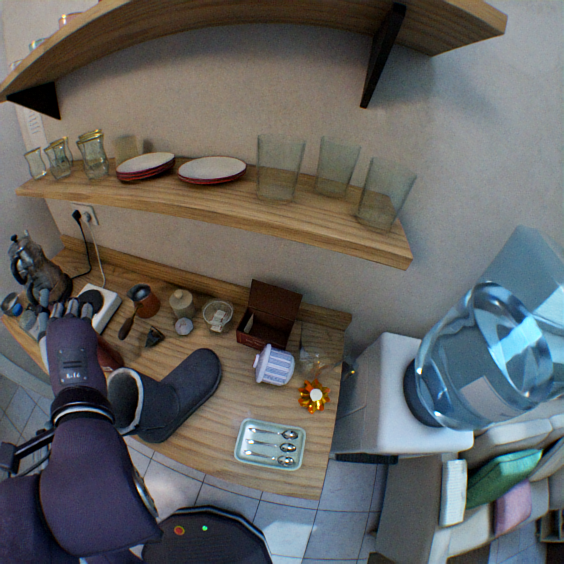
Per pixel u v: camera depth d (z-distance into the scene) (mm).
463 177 285
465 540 293
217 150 388
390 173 335
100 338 408
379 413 408
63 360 150
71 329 175
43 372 719
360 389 562
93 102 330
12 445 70
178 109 337
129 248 685
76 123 373
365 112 277
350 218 279
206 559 427
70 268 702
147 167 331
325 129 316
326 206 295
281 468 366
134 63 266
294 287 604
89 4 139
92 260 746
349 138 316
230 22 198
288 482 352
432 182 316
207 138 373
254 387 508
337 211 288
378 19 125
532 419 450
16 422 714
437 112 233
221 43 237
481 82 162
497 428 456
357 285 539
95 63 256
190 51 250
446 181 304
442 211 344
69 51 147
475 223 330
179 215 282
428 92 217
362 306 586
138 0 88
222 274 645
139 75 286
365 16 128
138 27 158
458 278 430
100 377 171
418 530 384
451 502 374
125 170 315
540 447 423
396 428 367
